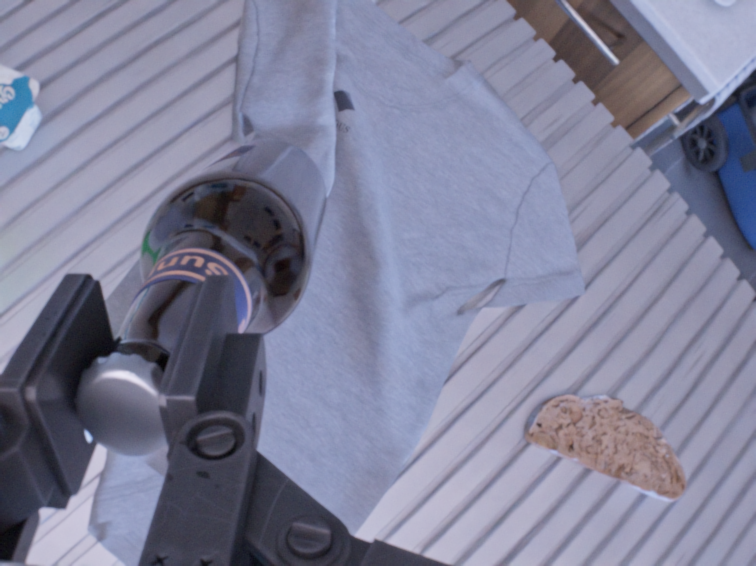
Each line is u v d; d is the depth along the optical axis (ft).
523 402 1.846
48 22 1.796
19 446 0.318
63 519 1.516
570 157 2.060
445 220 1.907
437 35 2.107
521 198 1.977
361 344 1.752
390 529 1.722
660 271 2.039
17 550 0.321
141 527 1.541
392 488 1.710
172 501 0.276
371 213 1.793
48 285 1.673
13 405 0.324
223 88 1.865
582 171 2.058
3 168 1.675
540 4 2.678
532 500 1.781
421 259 1.864
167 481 0.286
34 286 1.636
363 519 1.650
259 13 1.909
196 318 0.383
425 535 1.699
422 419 1.731
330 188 1.804
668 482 1.835
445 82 2.015
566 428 1.802
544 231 1.969
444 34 2.114
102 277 1.688
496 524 1.767
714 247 2.112
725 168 5.296
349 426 1.715
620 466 1.827
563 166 2.092
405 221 1.879
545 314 1.916
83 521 1.524
